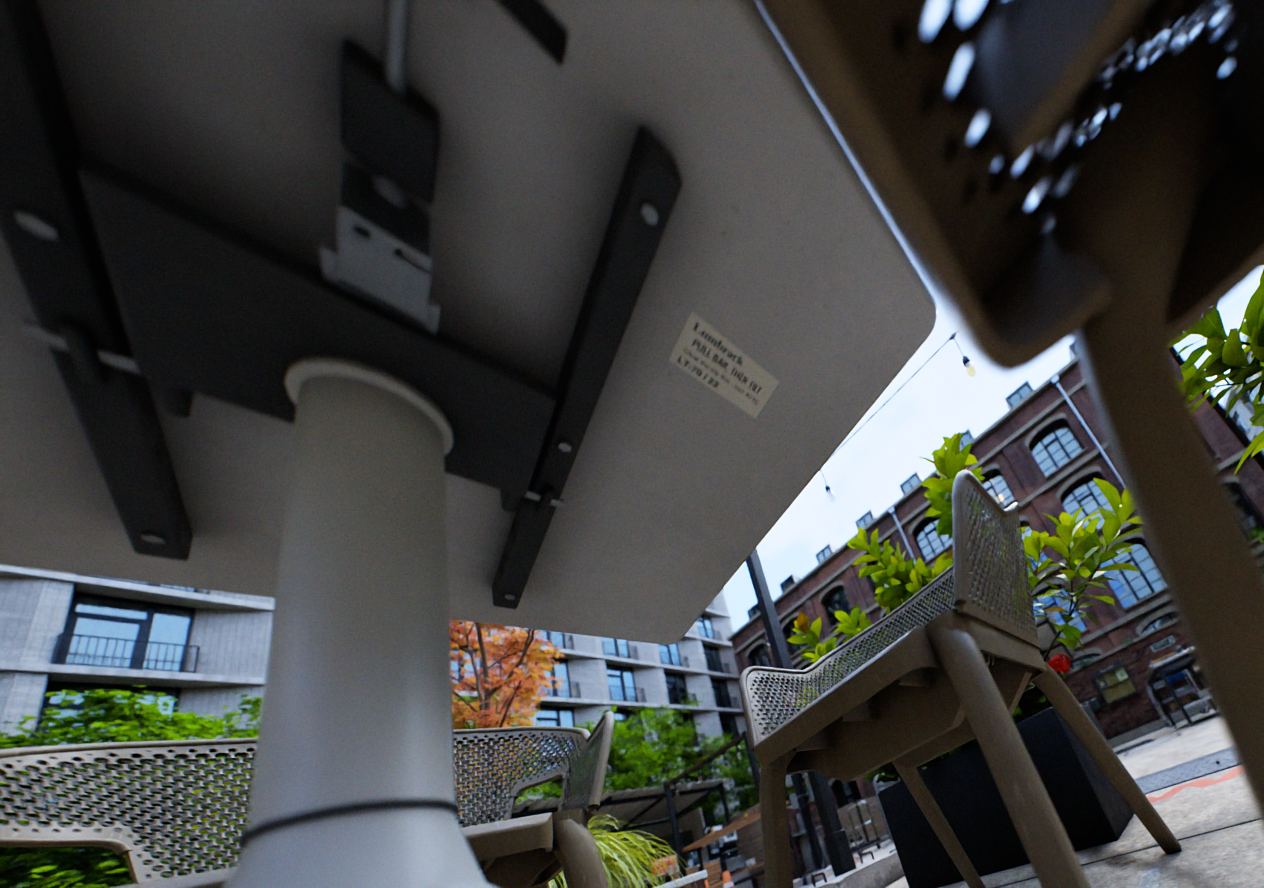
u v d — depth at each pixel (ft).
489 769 2.860
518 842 1.677
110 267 0.678
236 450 1.043
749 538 1.937
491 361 0.972
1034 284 0.520
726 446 1.500
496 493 1.357
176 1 0.601
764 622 7.988
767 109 0.875
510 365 1.089
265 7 0.625
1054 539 3.749
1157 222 0.465
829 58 0.270
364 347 0.856
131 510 1.003
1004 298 0.532
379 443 0.845
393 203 0.776
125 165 0.690
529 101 0.770
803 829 29.439
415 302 0.820
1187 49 0.411
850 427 1.614
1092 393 0.551
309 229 0.804
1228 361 3.173
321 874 0.560
